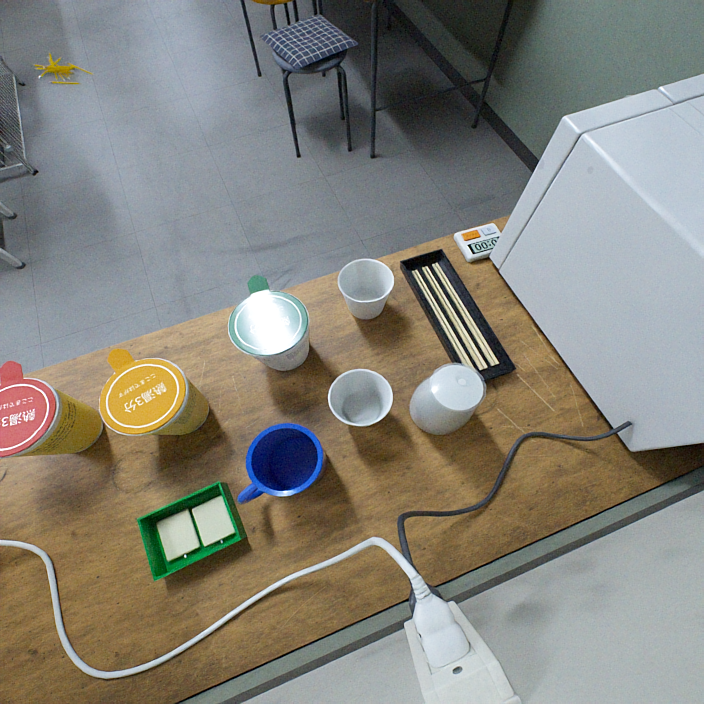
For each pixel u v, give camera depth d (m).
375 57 1.455
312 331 0.586
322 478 0.499
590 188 0.385
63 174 1.909
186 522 0.473
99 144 1.991
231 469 0.507
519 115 1.765
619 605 0.262
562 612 0.283
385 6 2.429
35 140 2.016
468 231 0.636
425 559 0.459
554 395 0.536
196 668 0.422
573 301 0.474
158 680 0.418
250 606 0.444
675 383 0.385
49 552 0.472
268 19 2.416
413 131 1.969
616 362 0.448
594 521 0.456
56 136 2.024
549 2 1.409
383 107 1.669
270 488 0.414
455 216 1.736
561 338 0.525
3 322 1.573
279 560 0.462
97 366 0.572
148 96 2.139
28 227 1.776
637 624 0.234
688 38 1.072
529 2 1.485
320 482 0.497
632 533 0.376
